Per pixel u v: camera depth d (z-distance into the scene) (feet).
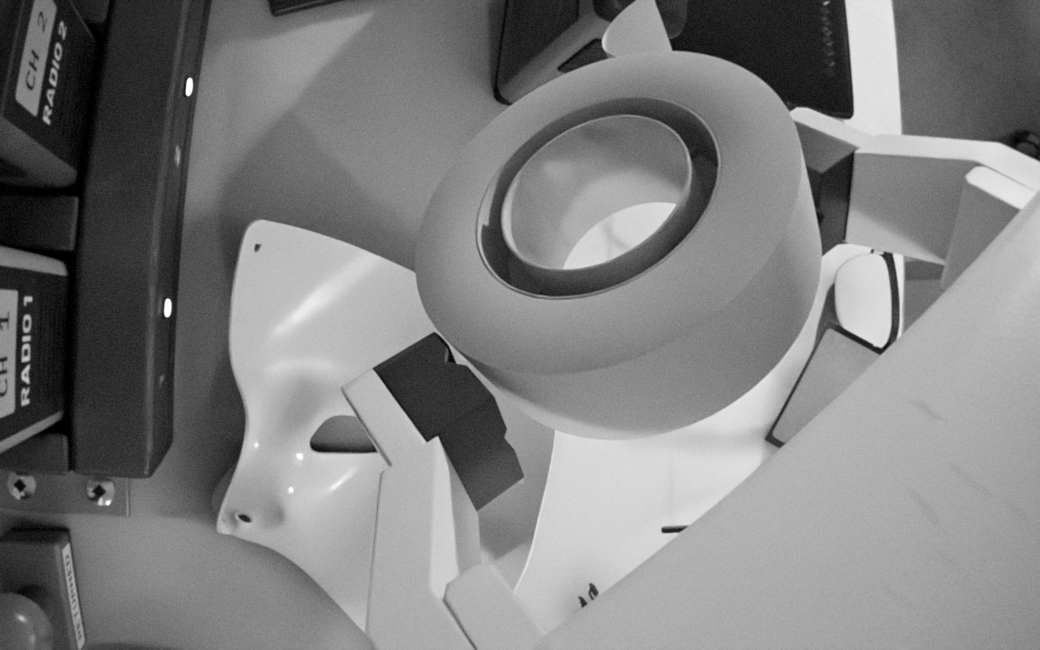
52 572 0.767
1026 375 0.176
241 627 0.917
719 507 0.181
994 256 0.216
